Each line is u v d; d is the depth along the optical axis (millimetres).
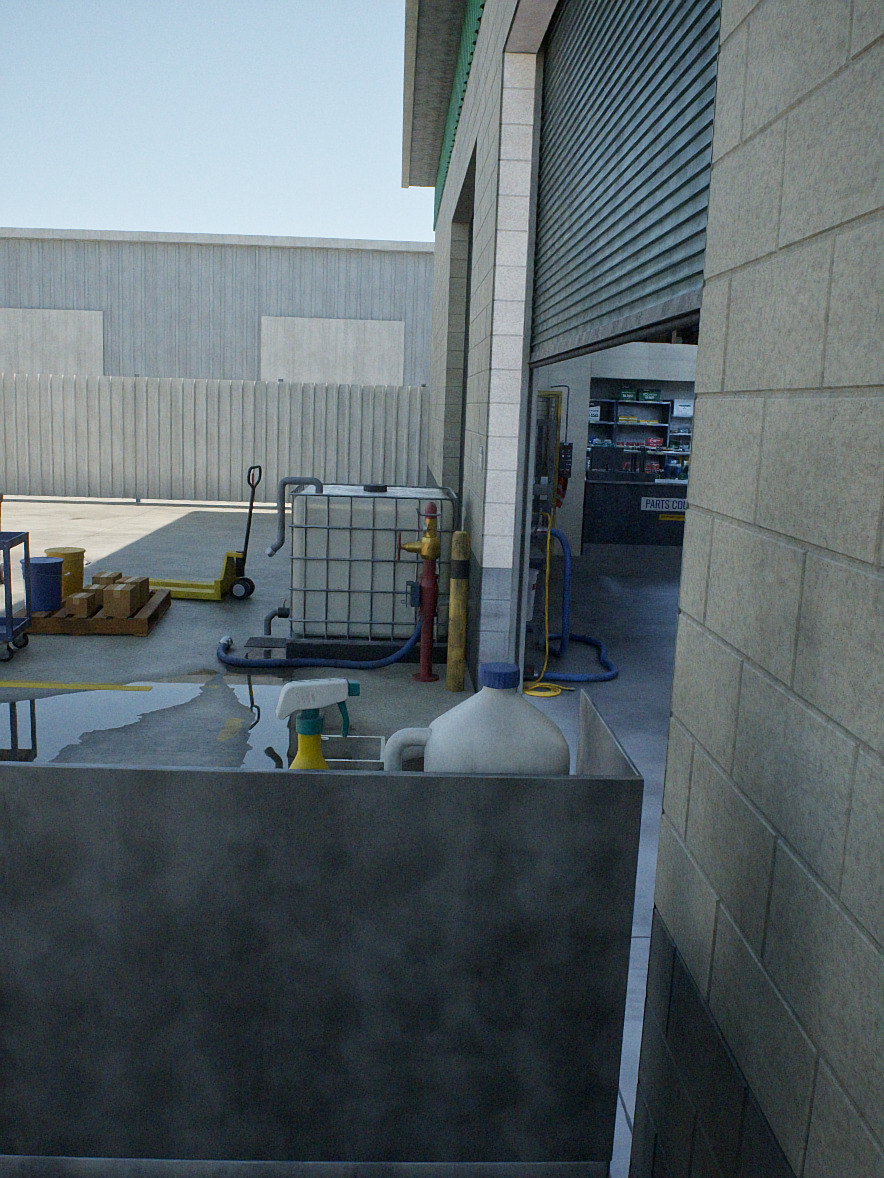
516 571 6220
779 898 1365
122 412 16807
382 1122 1194
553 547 11793
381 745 5305
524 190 5830
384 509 6871
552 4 4984
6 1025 1152
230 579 9106
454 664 6333
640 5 3417
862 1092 1102
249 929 1143
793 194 1381
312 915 1143
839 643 1208
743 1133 1470
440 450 12206
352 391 16929
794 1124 1279
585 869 1146
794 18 1386
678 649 1893
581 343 4334
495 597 6244
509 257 5893
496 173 5875
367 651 7008
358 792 1119
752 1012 1447
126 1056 1165
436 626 7015
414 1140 1200
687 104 2791
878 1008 1077
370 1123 1193
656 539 12620
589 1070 1192
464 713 1174
